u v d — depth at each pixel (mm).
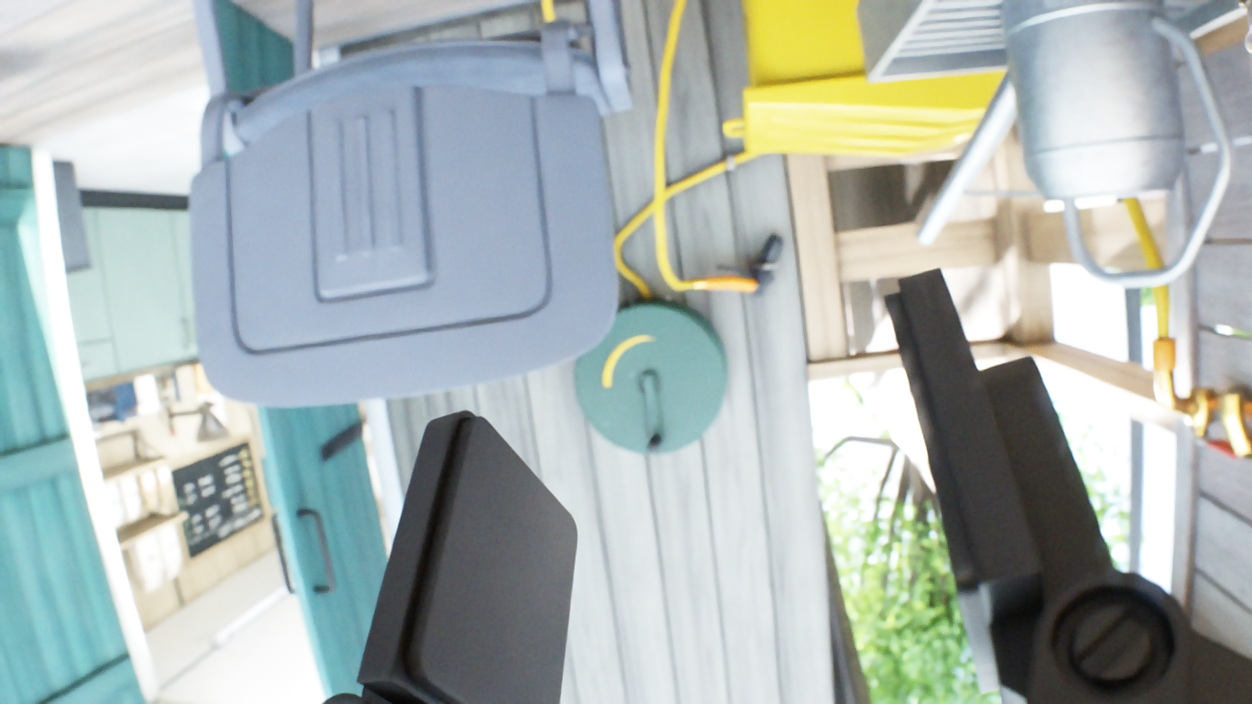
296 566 1556
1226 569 813
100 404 3294
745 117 1305
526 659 97
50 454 2190
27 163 2179
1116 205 1209
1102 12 593
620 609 2075
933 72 907
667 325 1757
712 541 2019
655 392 1775
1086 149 625
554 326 761
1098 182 633
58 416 2255
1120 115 603
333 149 771
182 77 1963
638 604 2065
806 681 2020
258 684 3135
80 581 2252
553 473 2052
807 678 2019
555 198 770
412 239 759
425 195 770
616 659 2098
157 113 2244
